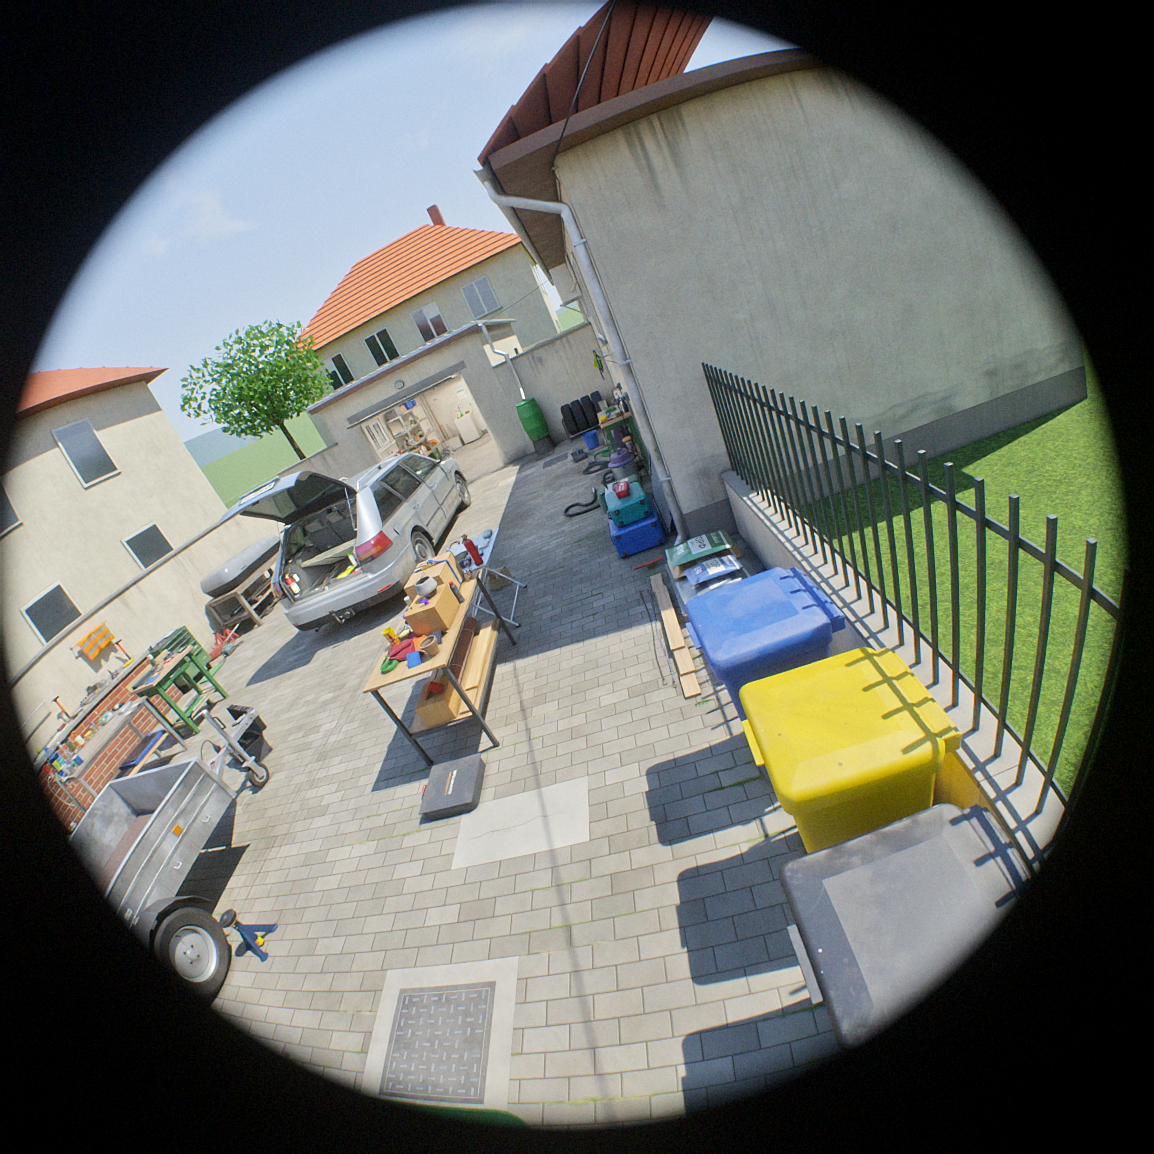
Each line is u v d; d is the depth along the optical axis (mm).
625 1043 1549
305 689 5179
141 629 6729
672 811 2328
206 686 6602
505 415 10319
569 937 1988
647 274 3403
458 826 2772
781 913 1739
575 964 1877
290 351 15085
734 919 1794
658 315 3529
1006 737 1366
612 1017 1648
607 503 4801
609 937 1926
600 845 2325
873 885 980
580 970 1849
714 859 2040
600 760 2784
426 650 2976
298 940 2441
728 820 2169
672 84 2615
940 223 3114
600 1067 1500
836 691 1470
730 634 1896
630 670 3339
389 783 3333
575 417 9693
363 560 5648
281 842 3208
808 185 3082
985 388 3652
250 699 5561
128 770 4508
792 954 1598
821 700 1467
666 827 2268
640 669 3306
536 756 3012
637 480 5748
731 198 3152
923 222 3126
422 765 3364
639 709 2999
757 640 1820
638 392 3786
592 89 3584
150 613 6960
